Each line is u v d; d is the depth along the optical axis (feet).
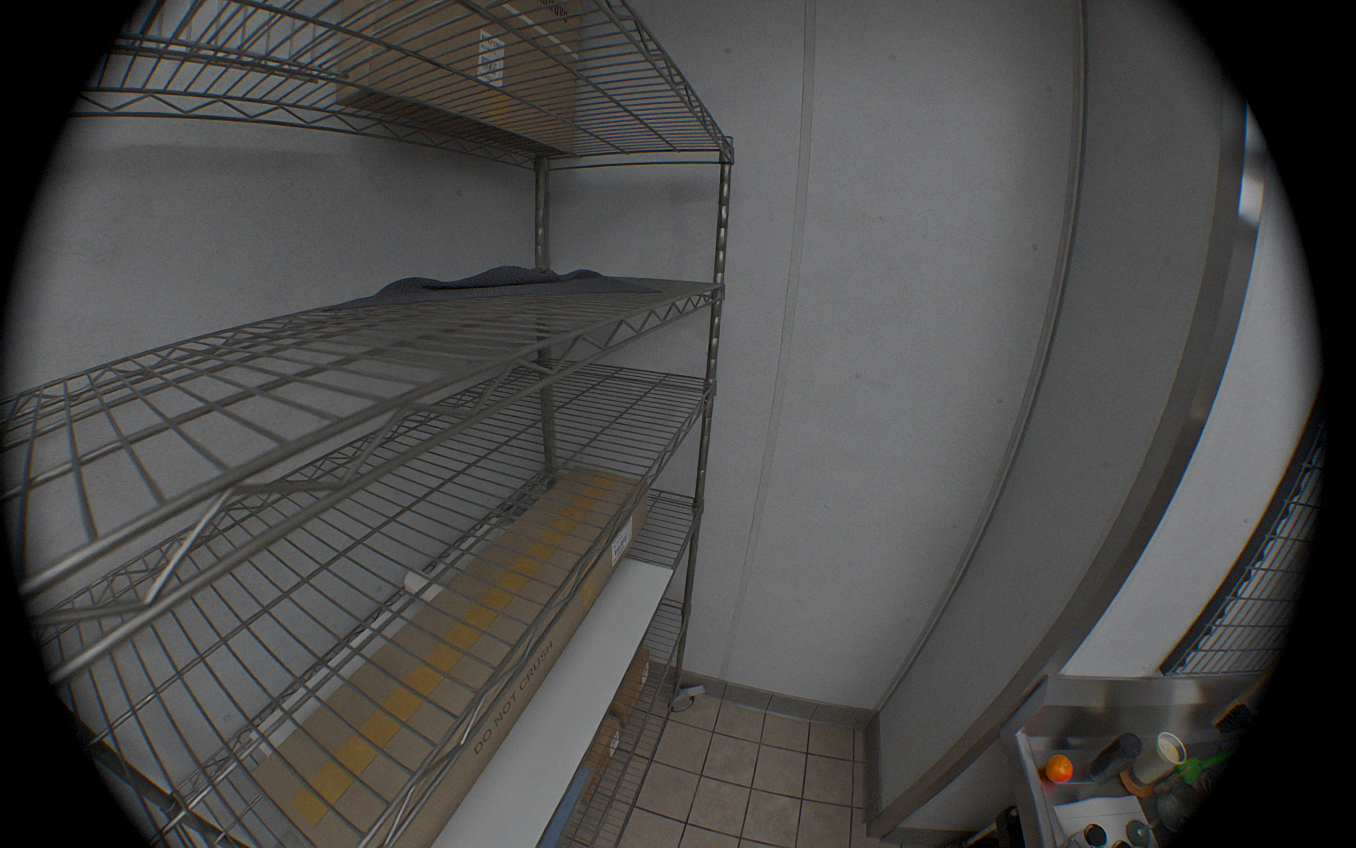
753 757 4.551
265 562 1.689
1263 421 1.017
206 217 1.168
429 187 2.400
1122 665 1.748
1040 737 1.966
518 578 2.217
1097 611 1.724
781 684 4.970
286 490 0.411
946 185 2.576
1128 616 1.652
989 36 1.979
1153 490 1.422
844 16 2.309
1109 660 1.778
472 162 2.700
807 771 4.304
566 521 2.753
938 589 3.764
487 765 1.507
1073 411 2.285
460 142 2.529
